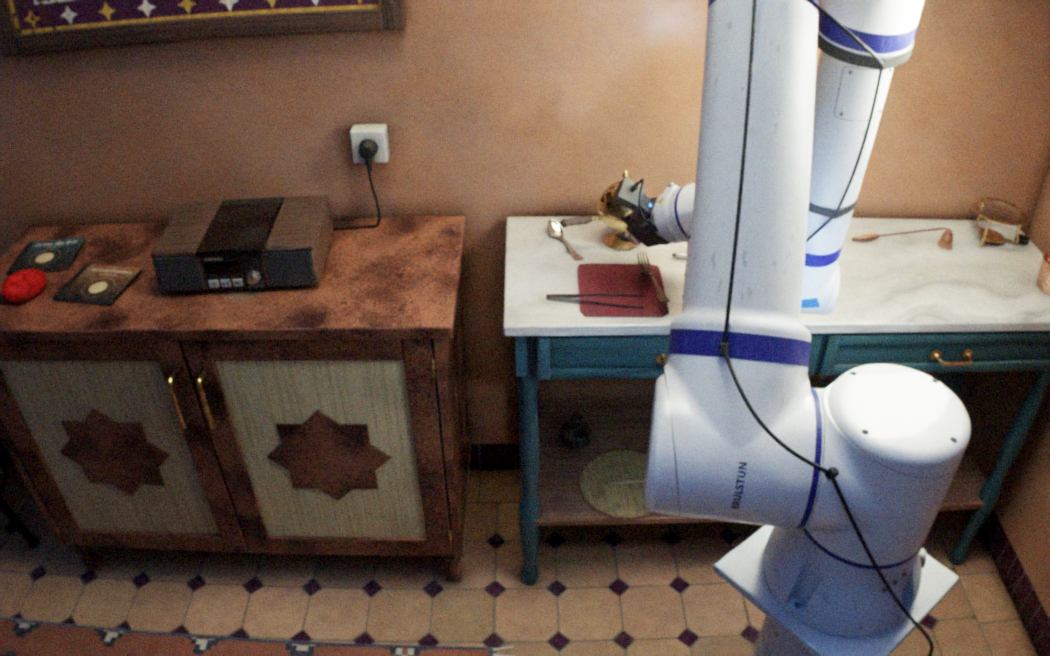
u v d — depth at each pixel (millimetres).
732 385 839
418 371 1551
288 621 1872
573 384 2105
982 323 1484
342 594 1940
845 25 948
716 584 1962
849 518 826
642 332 1485
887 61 957
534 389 1602
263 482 1739
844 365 1544
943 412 825
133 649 1780
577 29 1574
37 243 1713
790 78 867
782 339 842
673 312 1506
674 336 899
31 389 1581
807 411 846
